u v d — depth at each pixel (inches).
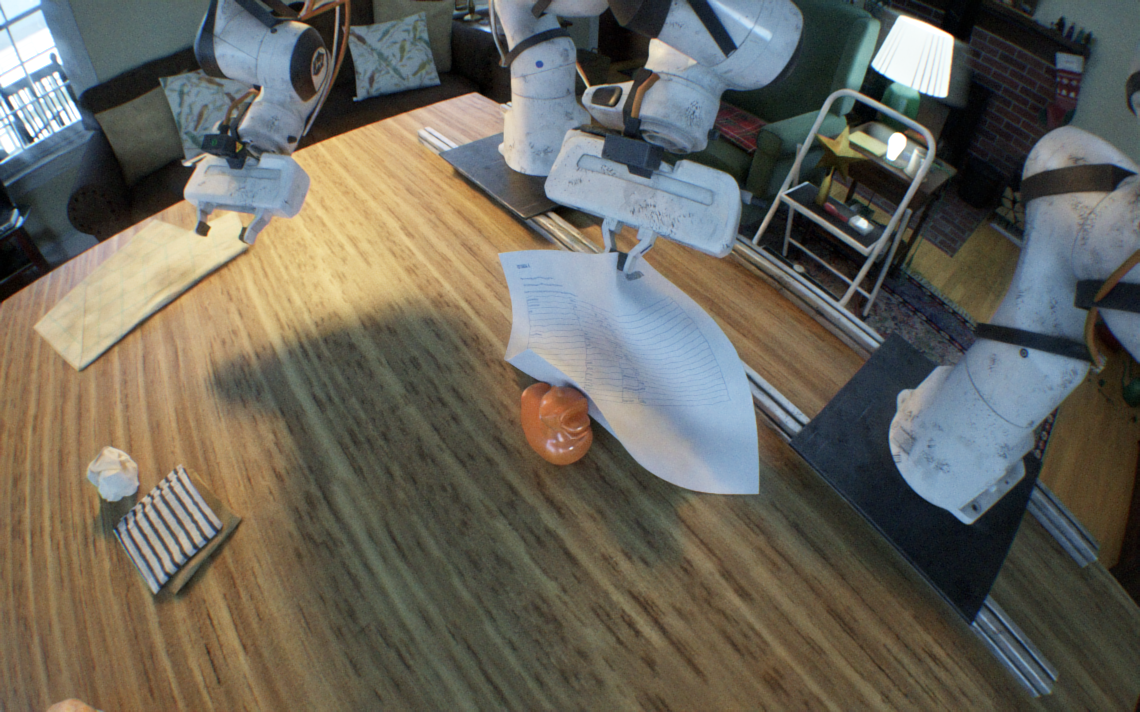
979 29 79.43
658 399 22.90
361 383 24.56
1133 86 6.17
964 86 76.13
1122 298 7.74
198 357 26.07
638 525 19.43
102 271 32.47
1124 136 58.81
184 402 23.98
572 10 24.64
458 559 18.77
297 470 21.40
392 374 24.88
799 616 16.38
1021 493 16.84
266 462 21.66
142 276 31.43
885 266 59.84
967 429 15.12
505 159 35.76
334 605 17.49
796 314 26.85
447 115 45.35
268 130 23.35
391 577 18.29
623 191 18.61
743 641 16.04
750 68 14.02
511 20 27.50
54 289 31.68
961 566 15.28
